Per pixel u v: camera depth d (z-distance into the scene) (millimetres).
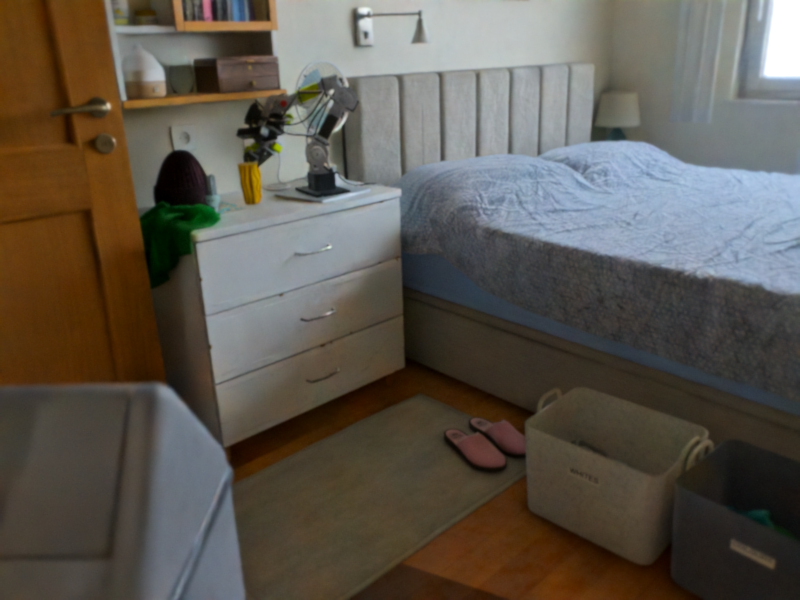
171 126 2255
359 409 2492
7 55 1615
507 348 2381
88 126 1750
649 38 3781
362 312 2402
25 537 753
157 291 2172
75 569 740
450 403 2513
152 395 809
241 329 2068
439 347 2650
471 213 2388
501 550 1773
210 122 2348
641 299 1900
